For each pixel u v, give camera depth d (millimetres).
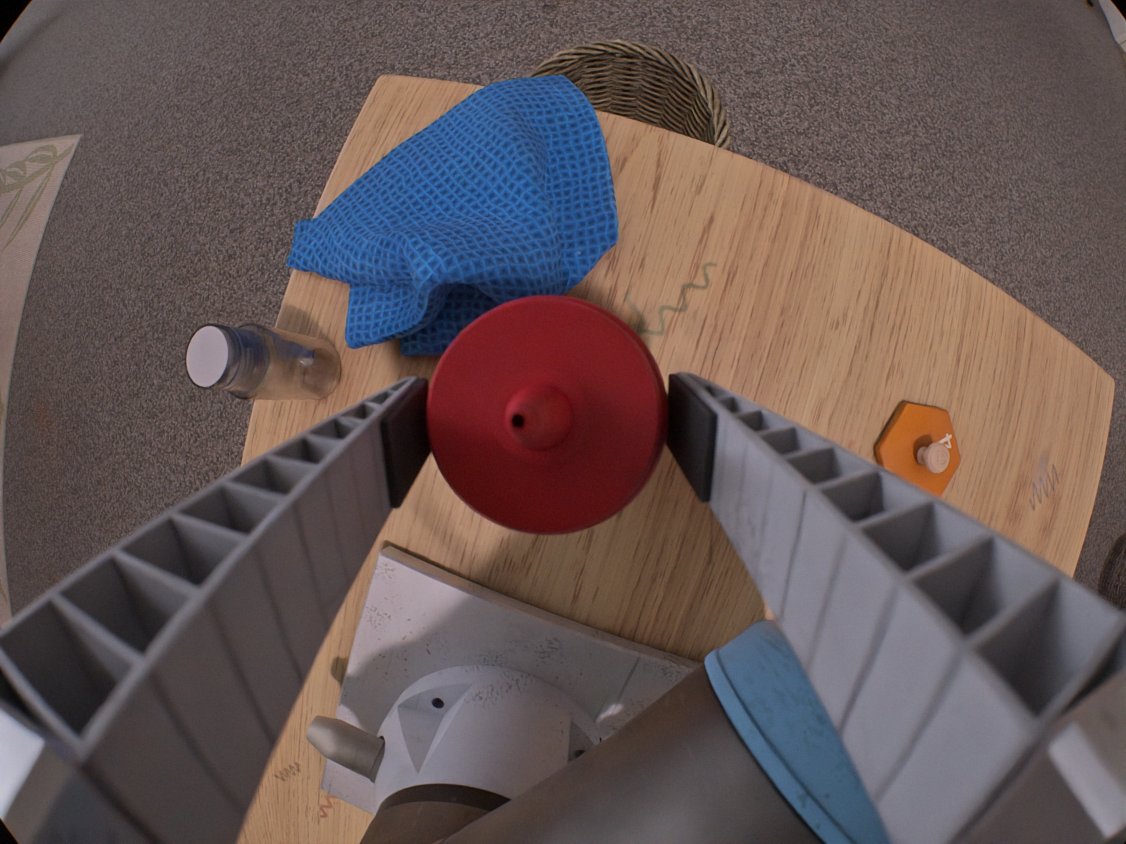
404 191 252
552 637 261
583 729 242
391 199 252
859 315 265
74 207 807
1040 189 739
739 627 274
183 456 817
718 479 90
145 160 796
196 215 797
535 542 275
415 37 770
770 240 264
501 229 234
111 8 779
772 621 119
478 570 277
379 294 261
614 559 274
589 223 258
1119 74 679
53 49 790
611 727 262
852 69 747
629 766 101
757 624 119
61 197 807
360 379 274
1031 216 744
